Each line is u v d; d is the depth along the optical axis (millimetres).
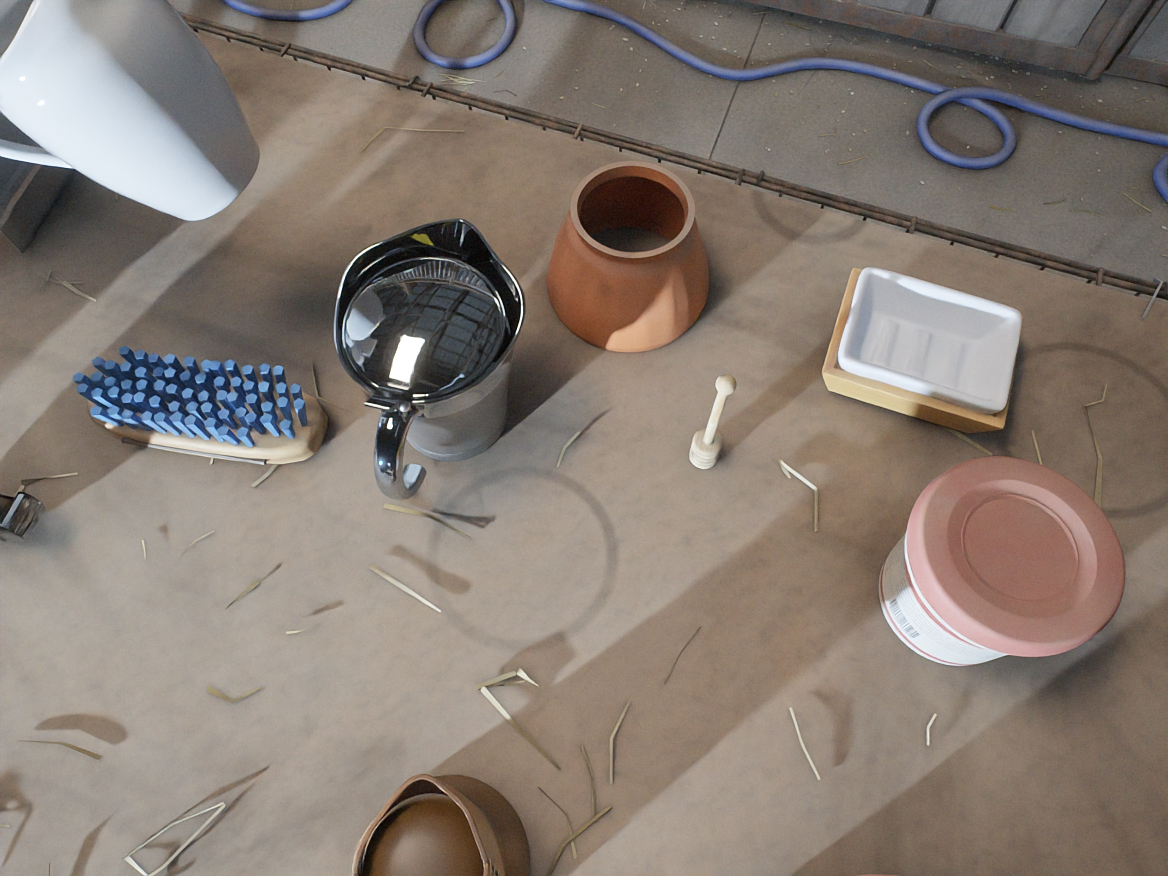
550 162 711
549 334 635
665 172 589
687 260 583
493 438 587
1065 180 1718
